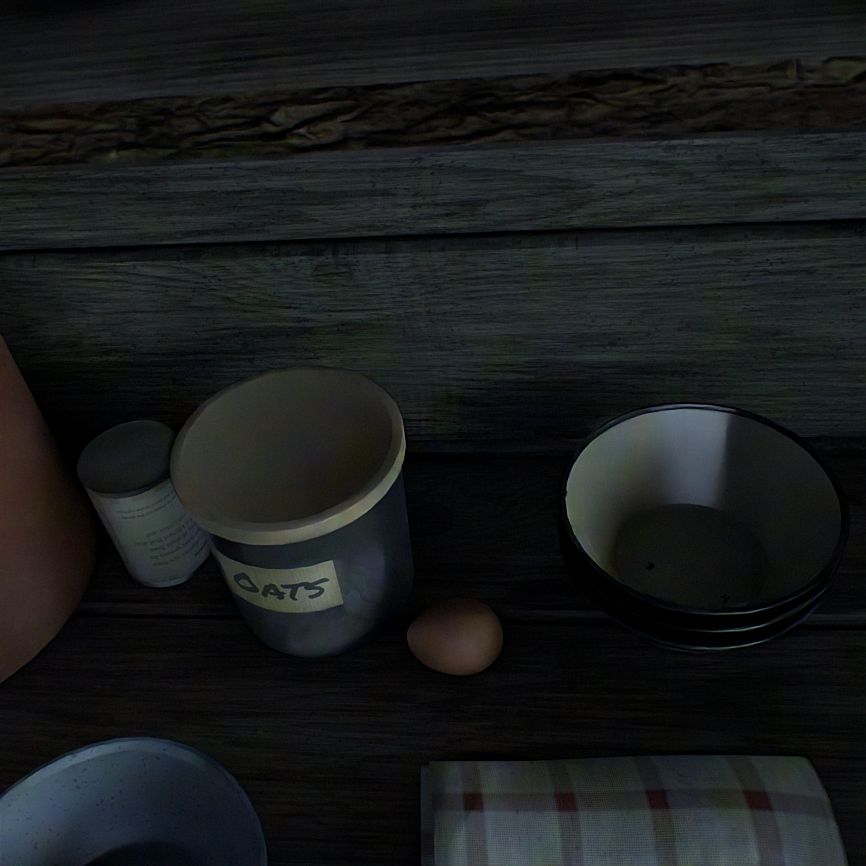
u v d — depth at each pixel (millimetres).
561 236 543
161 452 568
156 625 590
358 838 483
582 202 521
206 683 557
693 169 502
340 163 518
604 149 498
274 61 266
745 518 556
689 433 561
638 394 615
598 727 513
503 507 630
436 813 443
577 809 445
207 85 268
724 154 494
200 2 304
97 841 483
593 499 544
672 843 434
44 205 553
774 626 495
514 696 531
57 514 576
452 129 260
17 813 459
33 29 302
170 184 536
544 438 650
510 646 554
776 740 497
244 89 267
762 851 428
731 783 453
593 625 569
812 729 499
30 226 565
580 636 554
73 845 478
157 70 271
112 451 573
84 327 617
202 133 269
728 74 249
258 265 570
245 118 267
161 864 479
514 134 258
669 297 560
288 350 616
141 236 563
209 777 458
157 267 578
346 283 574
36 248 576
